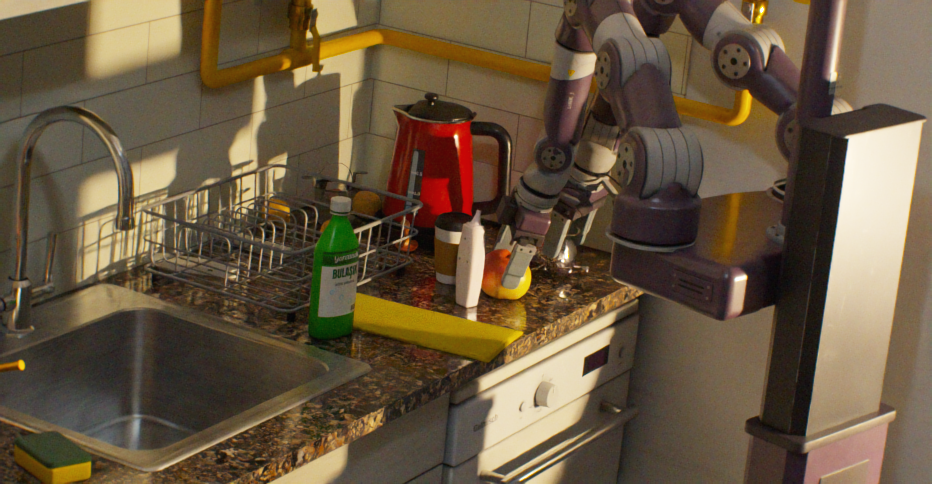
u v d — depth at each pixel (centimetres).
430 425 372.8
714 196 379.9
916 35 392.6
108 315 374.9
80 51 372.1
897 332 405.1
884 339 364.5
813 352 352.3
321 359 365.6
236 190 417.6
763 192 384.7
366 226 390.0
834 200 345.6
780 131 379.1
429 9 437.3
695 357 425.6
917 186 398.0
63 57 368.9
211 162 409.2
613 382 424.0
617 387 425.9
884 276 359.6
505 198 392.7
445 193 420.8
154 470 321.3
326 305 372.0
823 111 355.3
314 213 434.1
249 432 336.9
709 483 429.3
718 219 368.4
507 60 426.6
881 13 394.9
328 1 428.4
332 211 370.7
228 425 337.9
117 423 379.6
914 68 393.9
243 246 405.4
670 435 431.3
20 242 358.7
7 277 369.5
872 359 363.6
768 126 409.4
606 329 416.9
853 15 397.4
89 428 375.0
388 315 385.8
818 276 348.9
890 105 361.1
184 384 378.6
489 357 372.6
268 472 327.9
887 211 355.3
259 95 416.9
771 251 355.8
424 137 418.8
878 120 351.7
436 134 418.5
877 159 349.6
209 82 396.4
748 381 421.3
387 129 447.1
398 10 440.6
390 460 364.6
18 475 315.3
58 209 376.5
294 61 414.8
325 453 339.7
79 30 370.7
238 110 412.5
